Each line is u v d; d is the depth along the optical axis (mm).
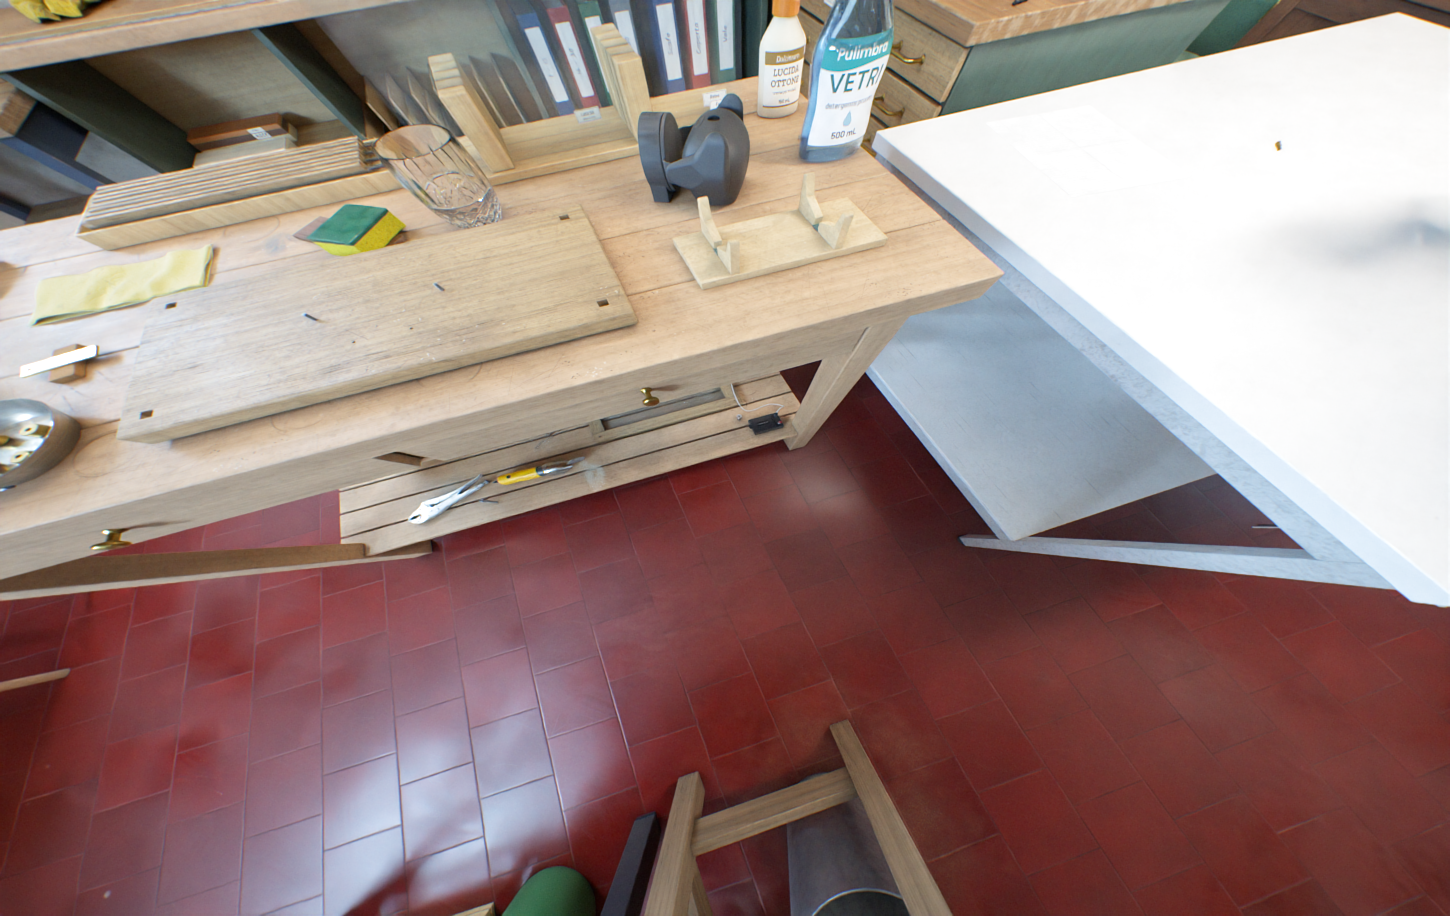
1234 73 623
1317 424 364
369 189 423
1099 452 851
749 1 941
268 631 979
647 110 400
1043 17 556
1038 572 956
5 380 337
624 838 780
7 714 926
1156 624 897
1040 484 827
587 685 897
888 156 603
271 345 309
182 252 393
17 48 665
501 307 315
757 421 928
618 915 584
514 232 355
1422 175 502
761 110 451
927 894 451
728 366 412
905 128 600
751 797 798
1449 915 686
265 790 840
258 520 1109
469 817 805
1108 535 985
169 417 283
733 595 965
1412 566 312
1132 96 609
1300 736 800
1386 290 426
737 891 740
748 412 968
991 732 826
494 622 964
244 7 692
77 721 913
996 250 512
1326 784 766
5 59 672
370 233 365
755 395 988
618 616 957
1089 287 447
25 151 721
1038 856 742
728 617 945
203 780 853
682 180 354
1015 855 744
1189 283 443
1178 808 761
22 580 453
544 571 1011
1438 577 305
